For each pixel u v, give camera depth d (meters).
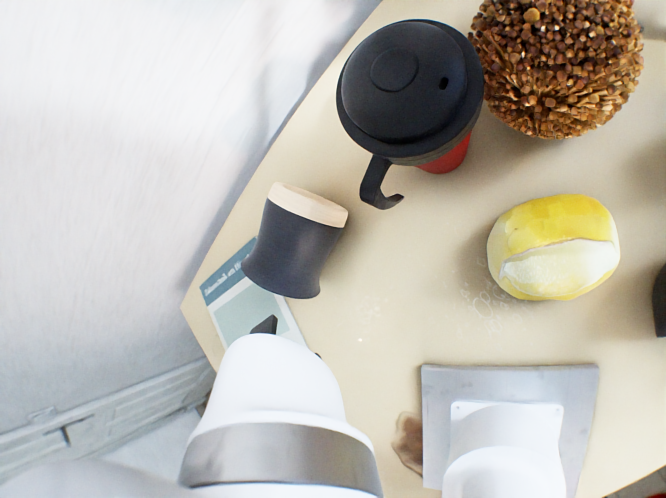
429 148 0.150
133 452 1.366
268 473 0.060
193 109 0.315
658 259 0.182
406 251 0.321
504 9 0.162
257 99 0.372
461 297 0.292
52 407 0.544
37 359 0.397
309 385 0.108
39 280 0.305
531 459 0.181
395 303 0.332
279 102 0.403
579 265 0.181
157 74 0.248
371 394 0.357
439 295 0.305
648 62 0.164
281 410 0.086
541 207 0.204
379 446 0.355
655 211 0.181
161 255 0.484
